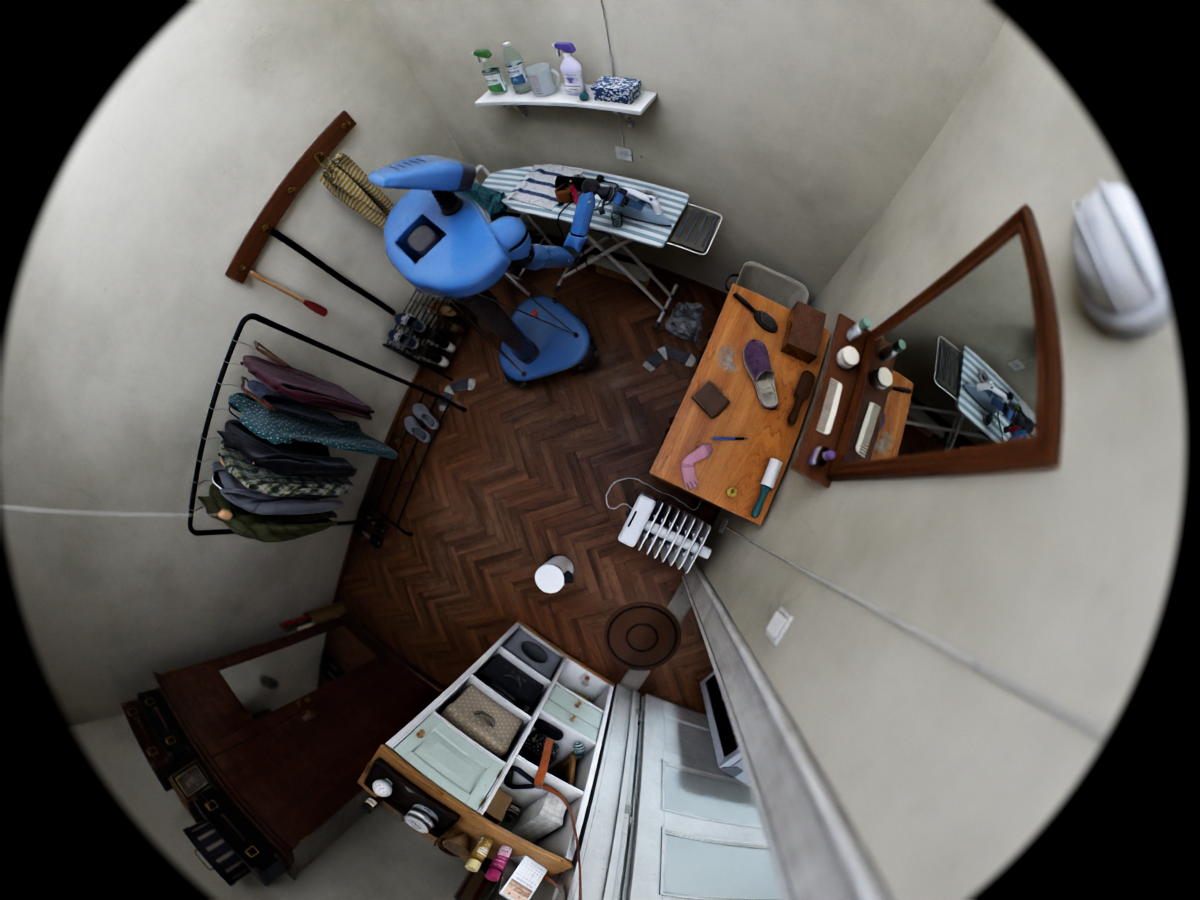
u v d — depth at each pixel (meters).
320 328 1.517
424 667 2.231
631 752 1.345
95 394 0.403
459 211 0.948
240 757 0.644
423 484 2.383
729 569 1.341
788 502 1.080
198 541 1.075
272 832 0.409
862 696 0.346
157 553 0.804
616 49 0.762
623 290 2.314
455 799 0.704
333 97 0.794
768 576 0.954
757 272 1.717
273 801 0.567
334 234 1.302
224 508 0.995
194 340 0.838
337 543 2.279
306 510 1.333
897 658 0.327
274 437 1.043
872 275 0.938
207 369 0.954
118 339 0.461
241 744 0.714
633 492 2.154
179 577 0.945
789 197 1.148
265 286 1.088
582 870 0.591
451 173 0.757
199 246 0.676
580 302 2.351
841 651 0.463
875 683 0.339
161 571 0.824
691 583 1.743
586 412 2.255
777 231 1.389
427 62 0.938
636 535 1.520
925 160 0.551
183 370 0.828
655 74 0.833
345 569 2.432
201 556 1.099
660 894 0.499
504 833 0.647
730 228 1.552
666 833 0.829
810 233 1.273
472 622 2.214
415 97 1.153
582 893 0.488
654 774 1.203
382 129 1.143
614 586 2.103
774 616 0.753
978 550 0.270
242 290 0.980
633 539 1.519
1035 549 0.171
